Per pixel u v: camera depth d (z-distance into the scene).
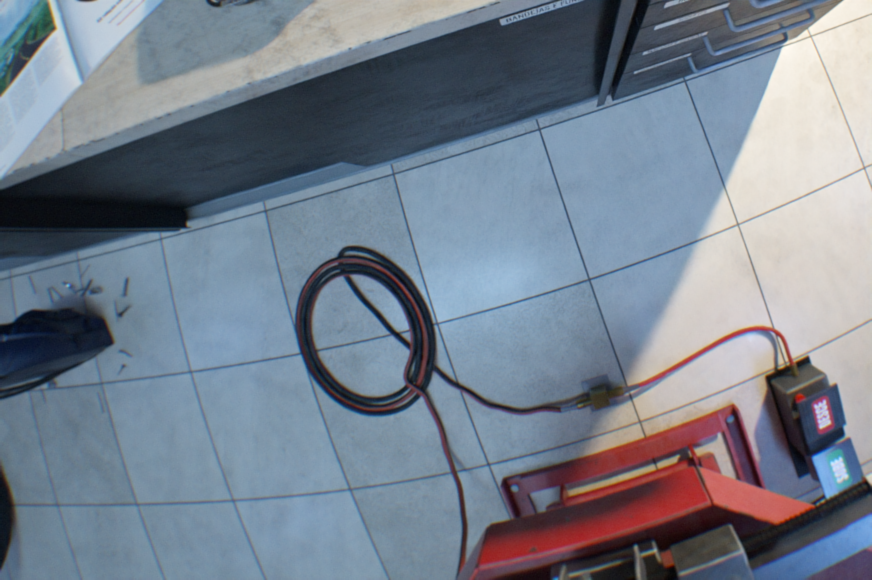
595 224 1.258
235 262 1.203
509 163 1.301
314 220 1.247
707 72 1.374
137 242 1.203
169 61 0.465
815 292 1.201
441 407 1.113
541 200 1.275
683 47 0.923
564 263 1.229
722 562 0.357
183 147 0.700
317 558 0.956
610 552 0.412
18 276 1.136
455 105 0.885
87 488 0.947
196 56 0.467
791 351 1.156
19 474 0.927
